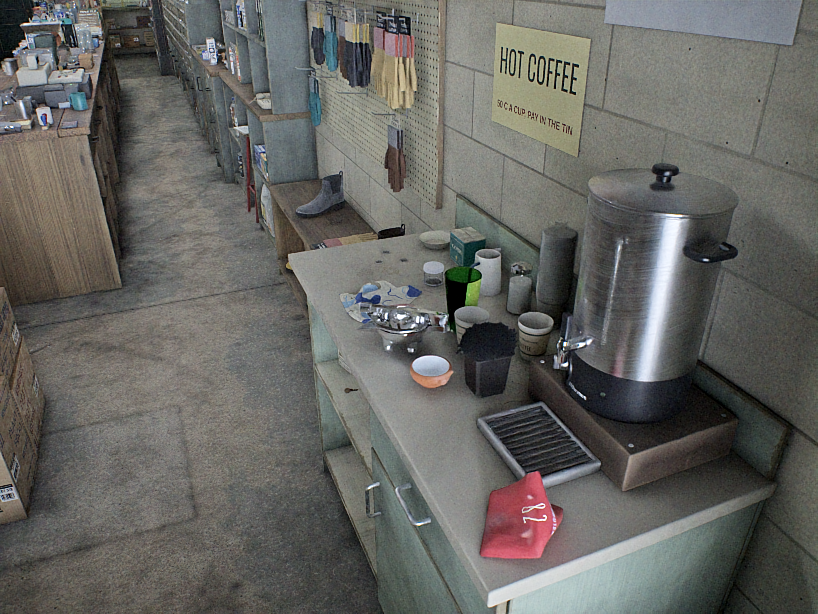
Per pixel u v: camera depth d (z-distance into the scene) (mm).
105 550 2104
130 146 6656
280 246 3859
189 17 6428
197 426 2671
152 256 4189
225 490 2350
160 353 3163
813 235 981
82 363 3084
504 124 1778
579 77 1436
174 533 2171
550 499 1096
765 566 1190
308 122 3770
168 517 2233
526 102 1655
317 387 2239
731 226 1126
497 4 1698
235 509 2268
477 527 1043
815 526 1071
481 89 1866
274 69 3564
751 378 1146
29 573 2017
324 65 3276
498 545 988
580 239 1555
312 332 2132
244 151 4801
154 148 6574
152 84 9974
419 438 1237
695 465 1160
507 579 954
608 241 1020
